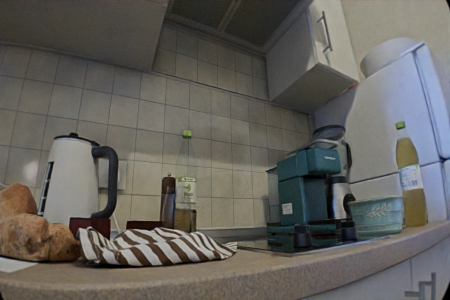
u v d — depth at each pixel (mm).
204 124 923
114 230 685
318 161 682
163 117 850
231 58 1074
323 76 931
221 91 1002
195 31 1014
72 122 701
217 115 963
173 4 884
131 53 776
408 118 762
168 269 244
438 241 472
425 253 460
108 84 783
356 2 1680
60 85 706
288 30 1031
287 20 980
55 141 510
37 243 227
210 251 296
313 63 871
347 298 311
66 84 716
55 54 718
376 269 327
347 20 1758
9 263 192
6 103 614
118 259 240
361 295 326
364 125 933
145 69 862
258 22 982
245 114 1034
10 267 176
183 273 223
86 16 615
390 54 885
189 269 244
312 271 268
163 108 858
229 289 217
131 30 681
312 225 673
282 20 972
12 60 644
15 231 219
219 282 214
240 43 1109
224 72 1035
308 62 897
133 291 179
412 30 1268
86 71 757
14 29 606
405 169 629
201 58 994
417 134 728
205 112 939
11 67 639
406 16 1304
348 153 975
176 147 846
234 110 1010
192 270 238
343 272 292
